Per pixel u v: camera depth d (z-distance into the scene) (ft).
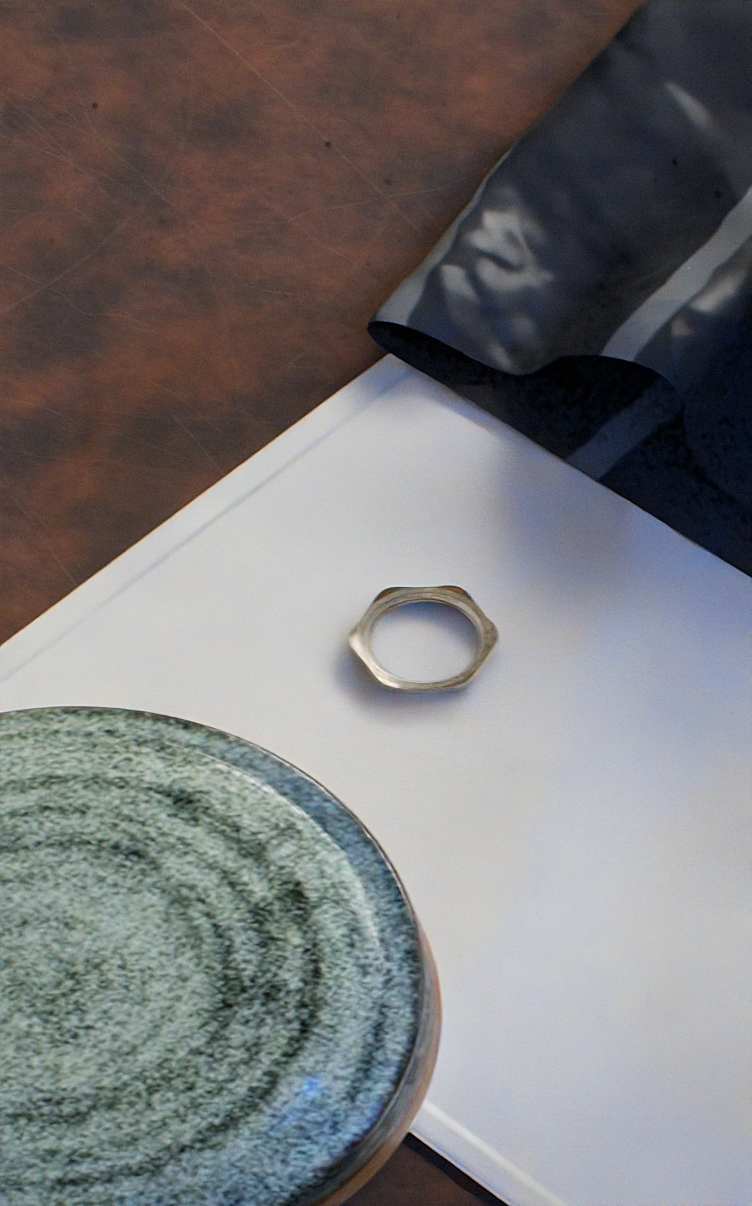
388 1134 1.616
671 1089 1.790
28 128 1.983
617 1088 1.790
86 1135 1.488
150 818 1.530
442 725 1.856
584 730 1.858
